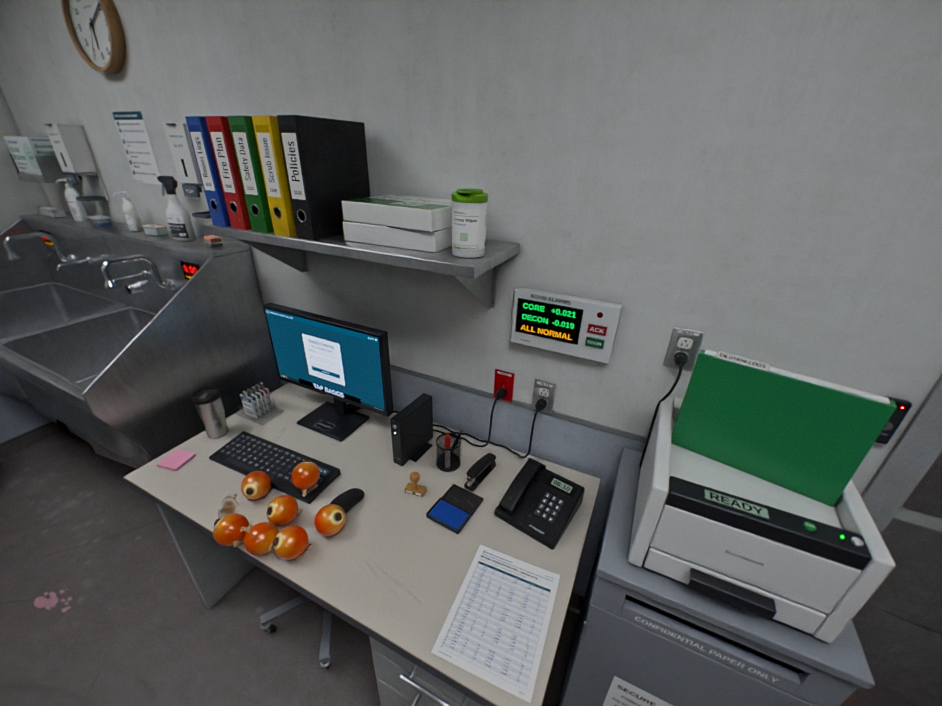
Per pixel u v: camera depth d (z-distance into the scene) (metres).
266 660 1.439
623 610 0.874
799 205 0.816
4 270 2.084
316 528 1.035
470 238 0.918
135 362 1.335
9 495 2.064
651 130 0.875
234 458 1.295
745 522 0.688
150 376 1.387
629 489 1.043
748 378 0.761
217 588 1.602
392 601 0.913
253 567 1.753
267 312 1.415
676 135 0.859
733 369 0.772
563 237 1.053
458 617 0.885
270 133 0.985
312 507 1.144
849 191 0.774
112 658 1.427
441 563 1.001
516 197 1.065
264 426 1.467
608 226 0.994
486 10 0.920
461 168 1.099
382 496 1.189
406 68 1.055
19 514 1.962
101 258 1.908
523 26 0.901
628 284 1.029
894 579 1.091
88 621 1.535
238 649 1.467
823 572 0.662
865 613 1.167
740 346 0.971
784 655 0.735
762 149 0.806
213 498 1.162
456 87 1.019
